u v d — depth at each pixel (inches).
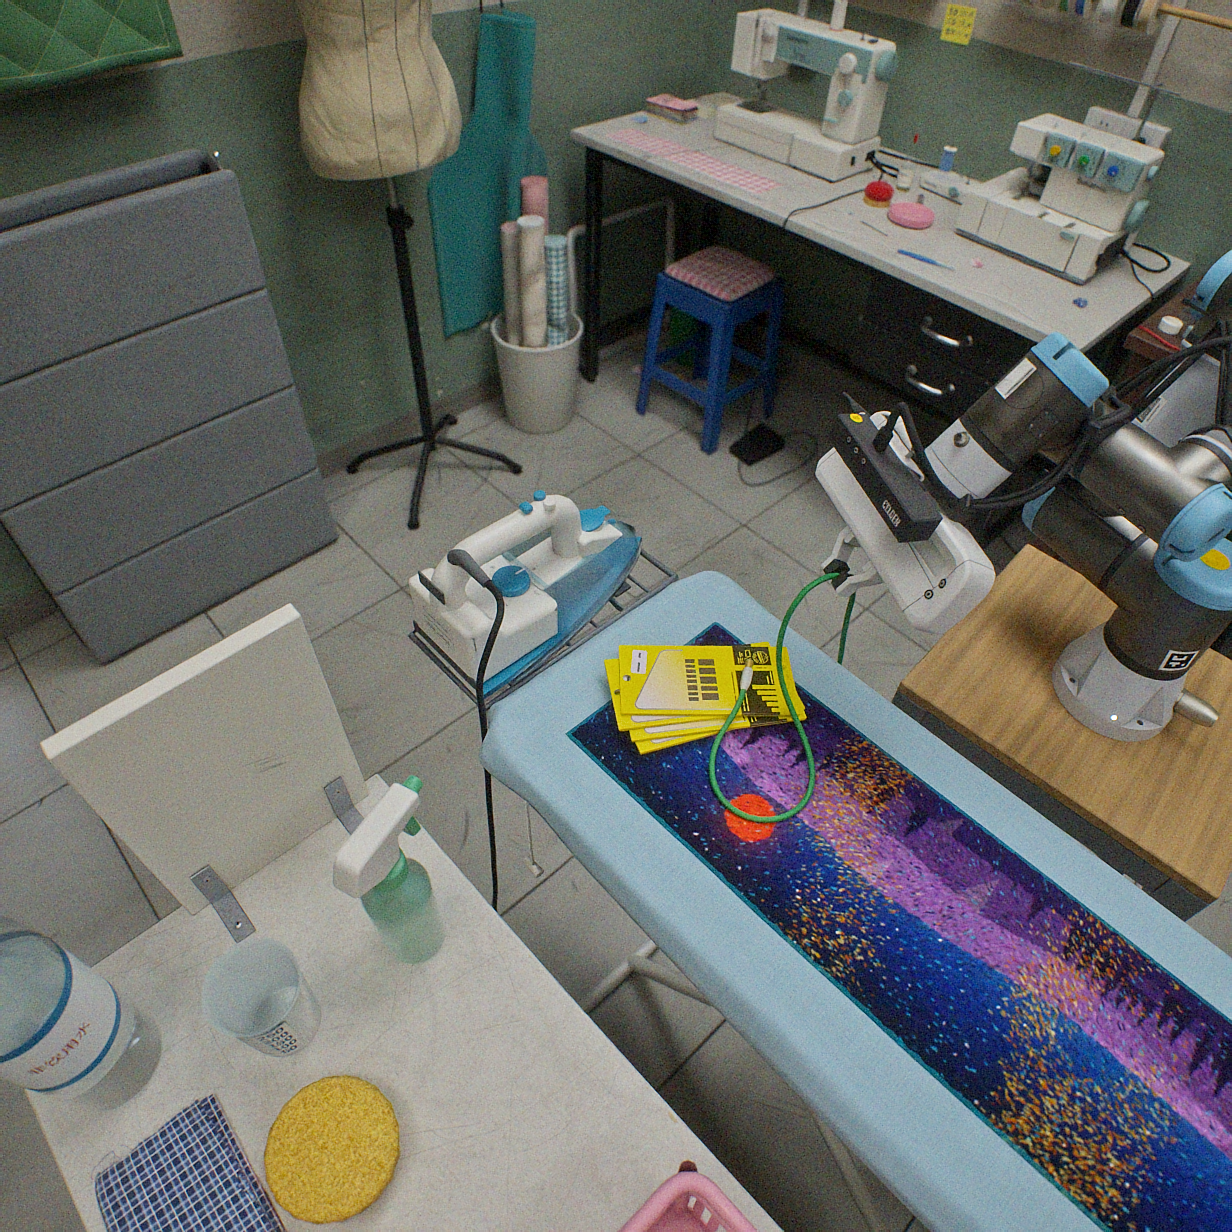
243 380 65.97
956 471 25.64
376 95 58.66
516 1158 24.88
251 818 28.72
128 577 68.24
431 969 28.69
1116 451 25.13
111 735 22.31
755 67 75.84
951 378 66.50
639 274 106.19
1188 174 64.40
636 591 80.19
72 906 57.26
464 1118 25.58
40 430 56.80
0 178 53.98
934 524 24.25
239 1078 25.97
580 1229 23.68
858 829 29.46
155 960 28.33
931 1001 25.47
